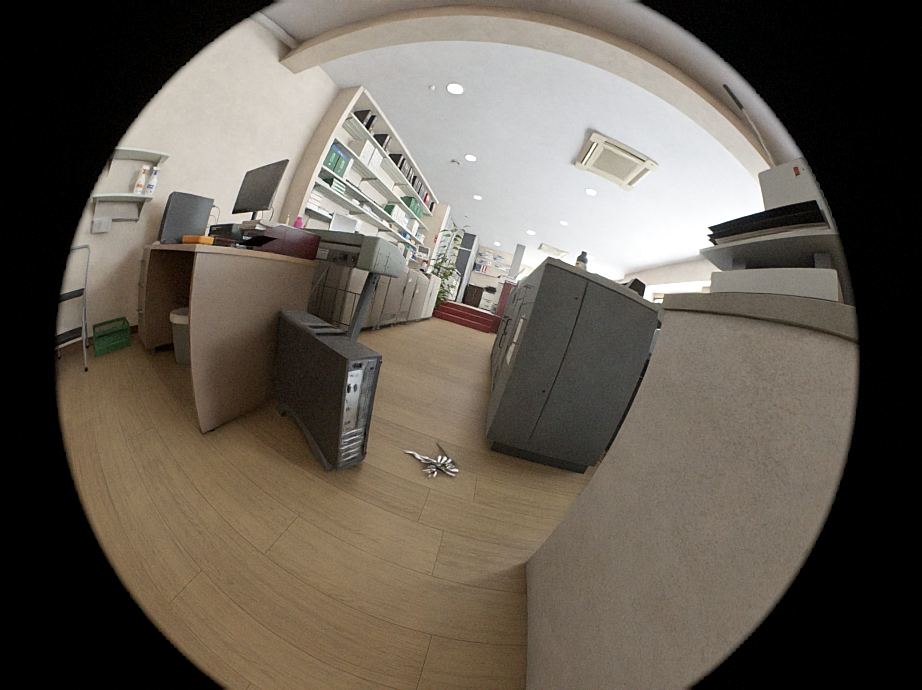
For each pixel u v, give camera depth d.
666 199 2.192
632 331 1.032
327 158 2.013
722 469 0.175
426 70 1.350
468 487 0.964
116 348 0.464
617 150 1.816
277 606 0.258
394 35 0.641
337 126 1.782
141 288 0.600
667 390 0.363
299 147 1.764
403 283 3.644
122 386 0.386
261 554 0.371
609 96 1.060
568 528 0.514
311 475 0.741
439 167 3.955
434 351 3.104
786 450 0.072
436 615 0.399
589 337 1.077
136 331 0.754
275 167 0.816
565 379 1.137
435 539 0.664
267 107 0.982
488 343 5.118
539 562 0.550
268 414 0.941
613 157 1.991
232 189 1.294
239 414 0.816
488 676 0.221
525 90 1.452
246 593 0.238
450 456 1.150
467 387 2.181
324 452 0.821
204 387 0.599
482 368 2.978
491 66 1.183
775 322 0.121
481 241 9.352
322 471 0.783
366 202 3.300
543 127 2.031
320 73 1.132
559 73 1.032
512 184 3.954
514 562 0.623
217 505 0.413
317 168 1.945
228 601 0.180
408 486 0.874
